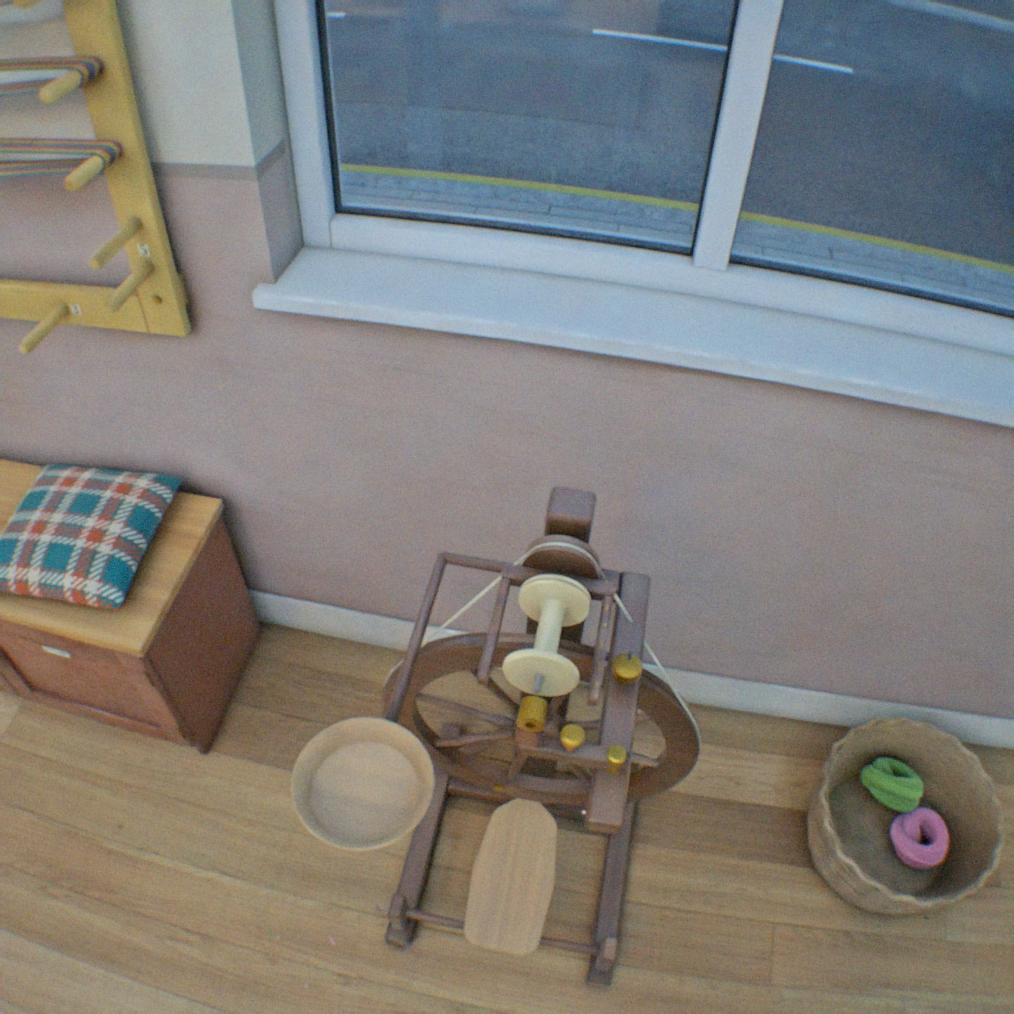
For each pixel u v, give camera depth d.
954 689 1.586
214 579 1.597
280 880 1.495
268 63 1.013
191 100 0.986
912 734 1.555
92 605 1.329
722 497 1.327
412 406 1.319
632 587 1.029
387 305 1.154
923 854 1.443
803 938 1.431
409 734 0.847
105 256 1.028
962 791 1.509
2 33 0.941
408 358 1.247
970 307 1.124
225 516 1.644
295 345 1.271
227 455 1.502
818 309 1.161
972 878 1.339
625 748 0.878
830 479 1.248
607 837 1.548
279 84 1.060
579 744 0.820
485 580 1.621
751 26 0.893
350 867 1.521
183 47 0.932
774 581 1.451
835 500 1.278
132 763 1.644
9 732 1.670
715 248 1.129
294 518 1.600
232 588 1.691
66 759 1.638
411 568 1.641
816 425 1.178
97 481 1.455
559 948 1.325
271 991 1.349
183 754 1.667
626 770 0.846
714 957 1.411
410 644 0.974
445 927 1.448
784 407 1.168
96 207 1.139
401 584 1.689
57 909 1.415
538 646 0.863
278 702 1.765
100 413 1.488
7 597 1.373
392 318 1.159
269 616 1.882
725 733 1.740
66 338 1.357
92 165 0.956
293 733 1.716
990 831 1.400
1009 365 1.120
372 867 1.523
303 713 1.750
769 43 0.903
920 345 1.139
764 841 1.570
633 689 0.929
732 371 1.107
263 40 0.983
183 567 1.438
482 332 1.147
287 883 1.492
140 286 1.185
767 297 1.167
